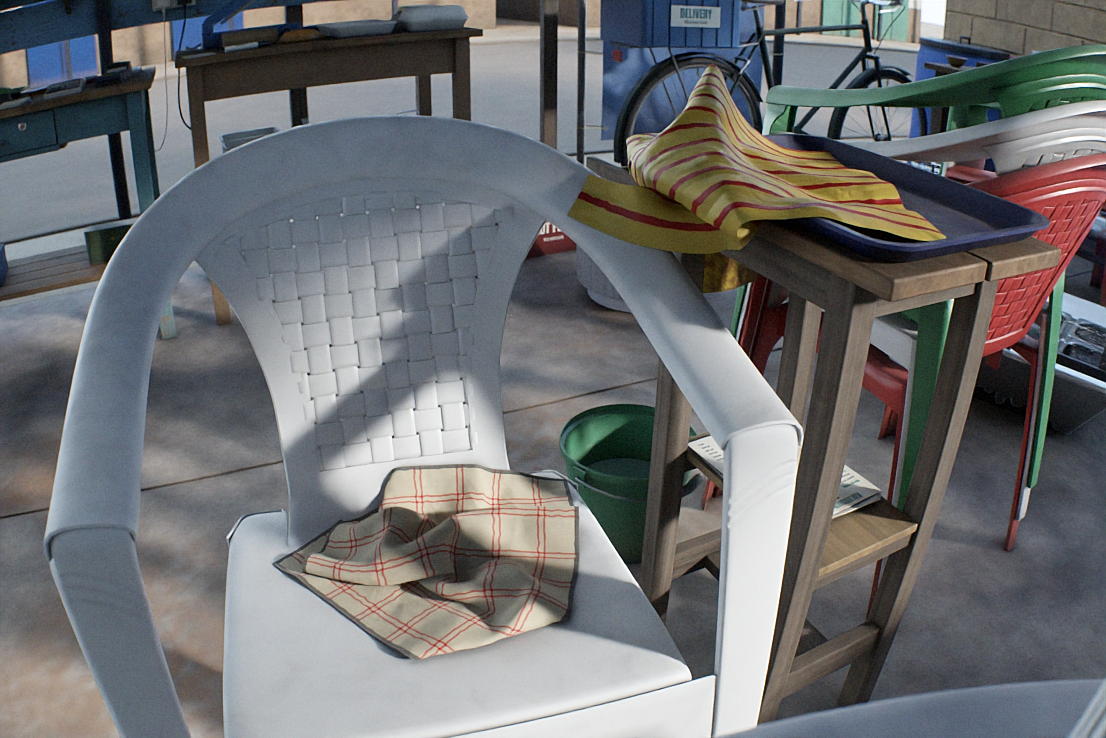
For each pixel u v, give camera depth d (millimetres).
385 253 843
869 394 1949
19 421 1796
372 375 854
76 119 1878
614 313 2388
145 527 1459
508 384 2002
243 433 1784
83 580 466
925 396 1093
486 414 886
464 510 859
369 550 782
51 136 1859
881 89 954
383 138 837
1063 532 1410
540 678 650
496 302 870
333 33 2168
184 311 2419
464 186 856
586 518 864
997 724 261
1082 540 1380
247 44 2019
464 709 618
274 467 1666
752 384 620
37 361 2103
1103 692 171
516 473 903
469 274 863
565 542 812
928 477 879
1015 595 1264
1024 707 266
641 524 1350
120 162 2418
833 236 672
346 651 675
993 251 686
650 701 647
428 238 852
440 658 671
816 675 962
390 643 682
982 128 856
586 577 773
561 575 774
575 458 1470
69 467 503
